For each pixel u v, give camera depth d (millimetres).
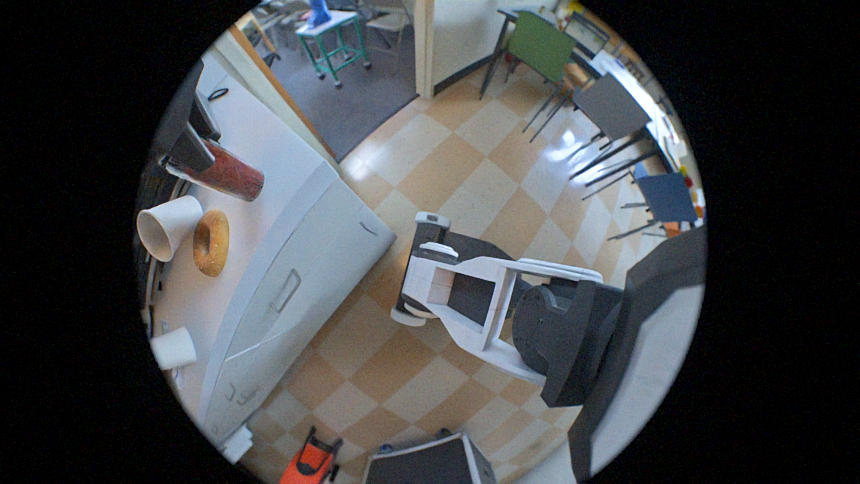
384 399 985
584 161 1140
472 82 1203
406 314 866
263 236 166
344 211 330
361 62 1242
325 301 646
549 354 142
